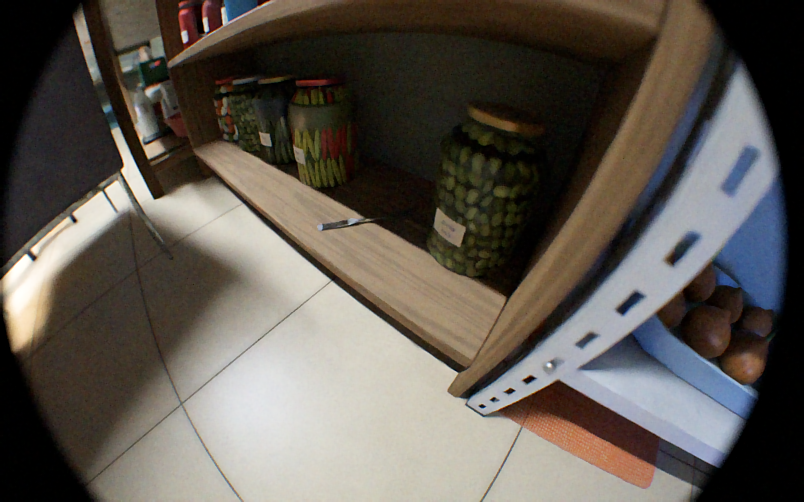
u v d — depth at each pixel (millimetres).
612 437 280
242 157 672
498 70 363
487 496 249
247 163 639
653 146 73
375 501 248
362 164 631
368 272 374
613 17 56
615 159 90
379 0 118
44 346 267
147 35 988
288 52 649
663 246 87
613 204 100
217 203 745
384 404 361
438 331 307
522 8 89
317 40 557
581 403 340
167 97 1070
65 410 201
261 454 279
